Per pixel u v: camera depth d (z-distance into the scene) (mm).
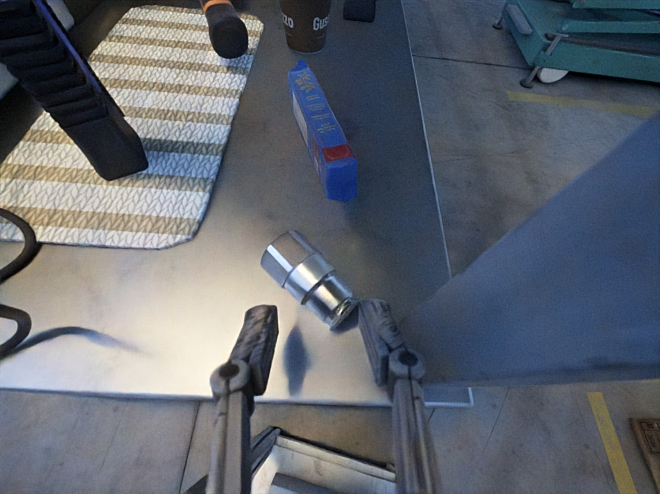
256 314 113
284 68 275
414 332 135
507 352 69
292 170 213
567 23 1656
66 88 142
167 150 208
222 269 171
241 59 270
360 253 184
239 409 74
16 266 158
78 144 165
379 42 314
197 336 152
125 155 182
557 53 1724
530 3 1935
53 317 150
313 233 189
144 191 189
